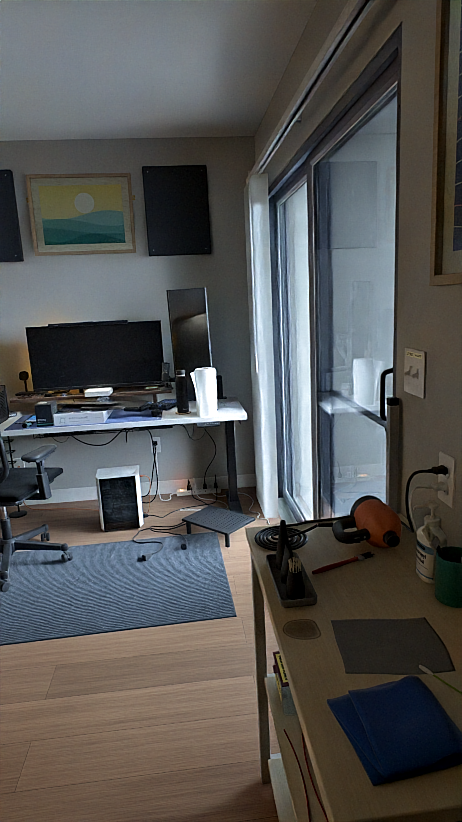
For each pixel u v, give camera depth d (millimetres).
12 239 3465
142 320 3710
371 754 699
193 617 2411
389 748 701
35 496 2829
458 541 1180
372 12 1451
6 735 1802
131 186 3524
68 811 1521
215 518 3247
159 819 1485
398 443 1477
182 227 3563
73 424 3115
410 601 1060
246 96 2836
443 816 638
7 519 2950
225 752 1693
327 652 921
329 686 841
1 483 2605
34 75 2455
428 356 1262
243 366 3854
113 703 1923
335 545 1310
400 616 1013
